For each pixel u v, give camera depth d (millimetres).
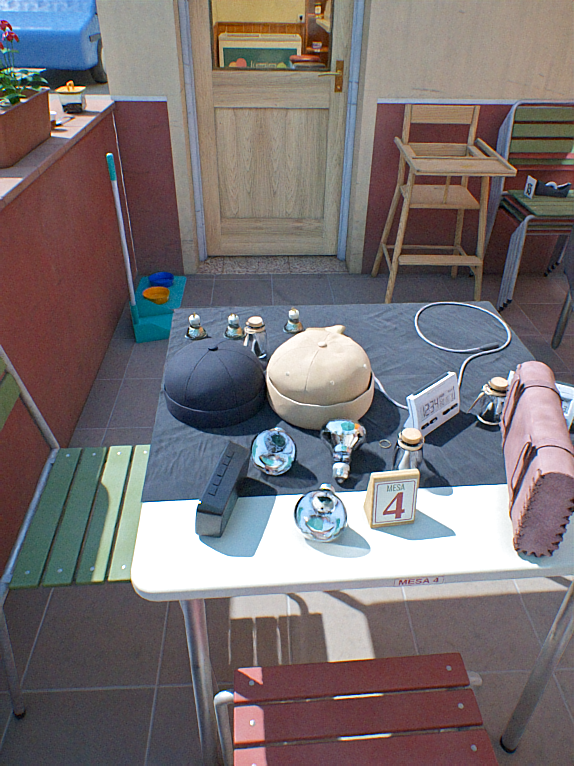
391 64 2740
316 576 783
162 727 1313
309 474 942
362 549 821
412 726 903
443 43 2700
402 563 802
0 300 1568
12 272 1646
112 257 2755
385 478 816
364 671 974
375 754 869
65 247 2095
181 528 847
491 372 1198
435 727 905
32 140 1942
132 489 1310
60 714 1332
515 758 1272
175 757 1263
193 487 914
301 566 795
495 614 1562
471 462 972
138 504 1273
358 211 3150
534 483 746
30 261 1776
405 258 2765
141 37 2627
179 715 1335
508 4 2622
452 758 867
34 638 1484
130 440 2123
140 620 1530
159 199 3056
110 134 2752
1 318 1572
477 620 1546
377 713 918
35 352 1804
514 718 1218
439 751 874
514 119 2779
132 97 2765
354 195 3138
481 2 2612
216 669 1425
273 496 902
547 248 3330
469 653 1470
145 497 895
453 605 1582
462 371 1191
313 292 3153
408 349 1268
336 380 988
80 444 2100
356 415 1033
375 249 3282
